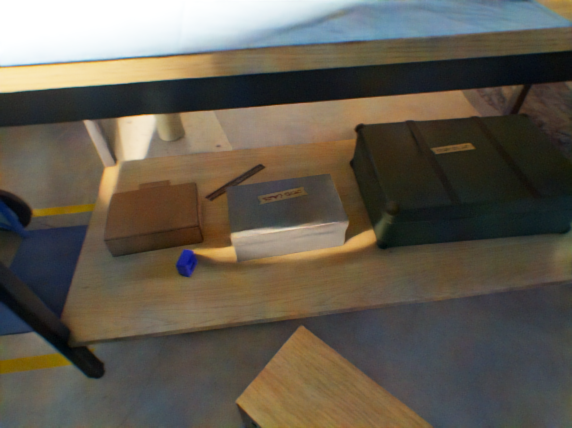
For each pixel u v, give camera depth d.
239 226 0.918
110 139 1.718
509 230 0.987
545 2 0.447
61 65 0.358
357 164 1.143
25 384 0.983
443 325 1.082
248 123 1.793
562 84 1.993
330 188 1.007
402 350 1.033
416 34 0.384
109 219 0.984
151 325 0.856
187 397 0.956
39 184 1.514
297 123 1.789
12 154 1.650
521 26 0.395
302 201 0.975
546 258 0.971
